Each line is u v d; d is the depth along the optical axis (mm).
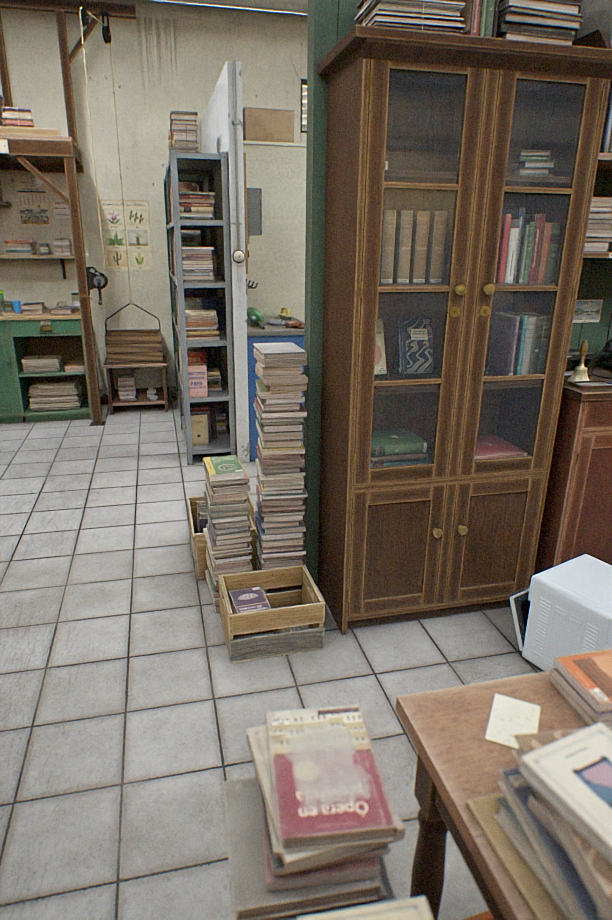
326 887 759
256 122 4190
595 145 1927
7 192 4901
